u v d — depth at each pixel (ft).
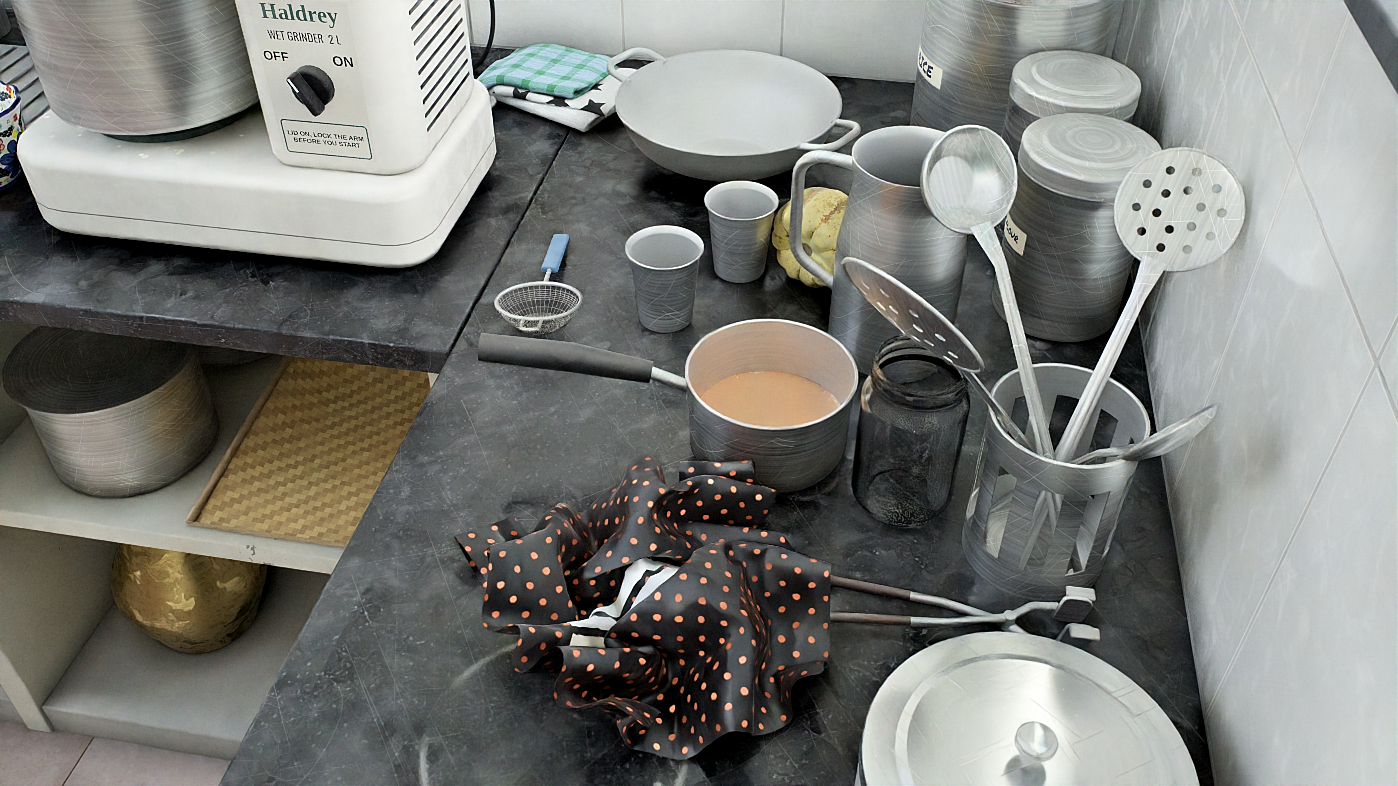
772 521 2.994
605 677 2.417
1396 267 1.879
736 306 3.678
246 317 3.620
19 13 3.484
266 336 3.590
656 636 2.533
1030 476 2.581
